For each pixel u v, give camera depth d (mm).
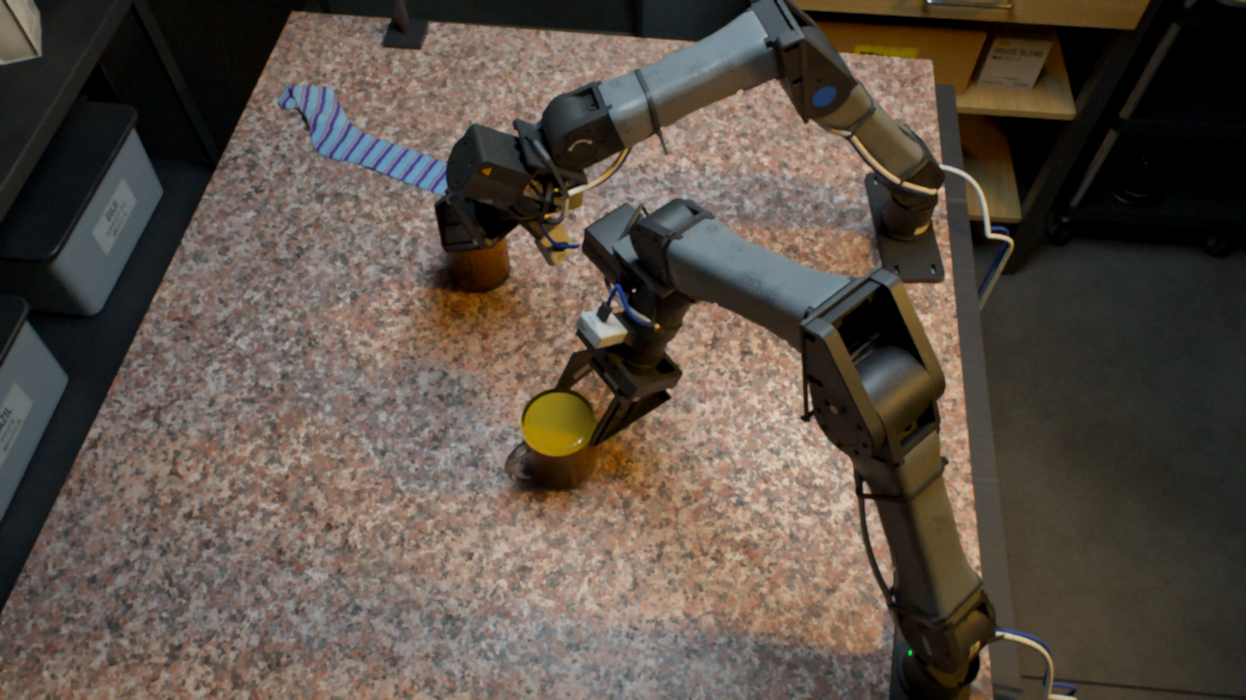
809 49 918
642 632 986
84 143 1497
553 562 1028
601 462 1094
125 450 1103
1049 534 1875
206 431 1116
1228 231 2188
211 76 2020
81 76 1303
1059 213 2212
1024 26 1791
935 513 787
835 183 1335
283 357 1174
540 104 1423
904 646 962
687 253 826
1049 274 2232
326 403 1137
